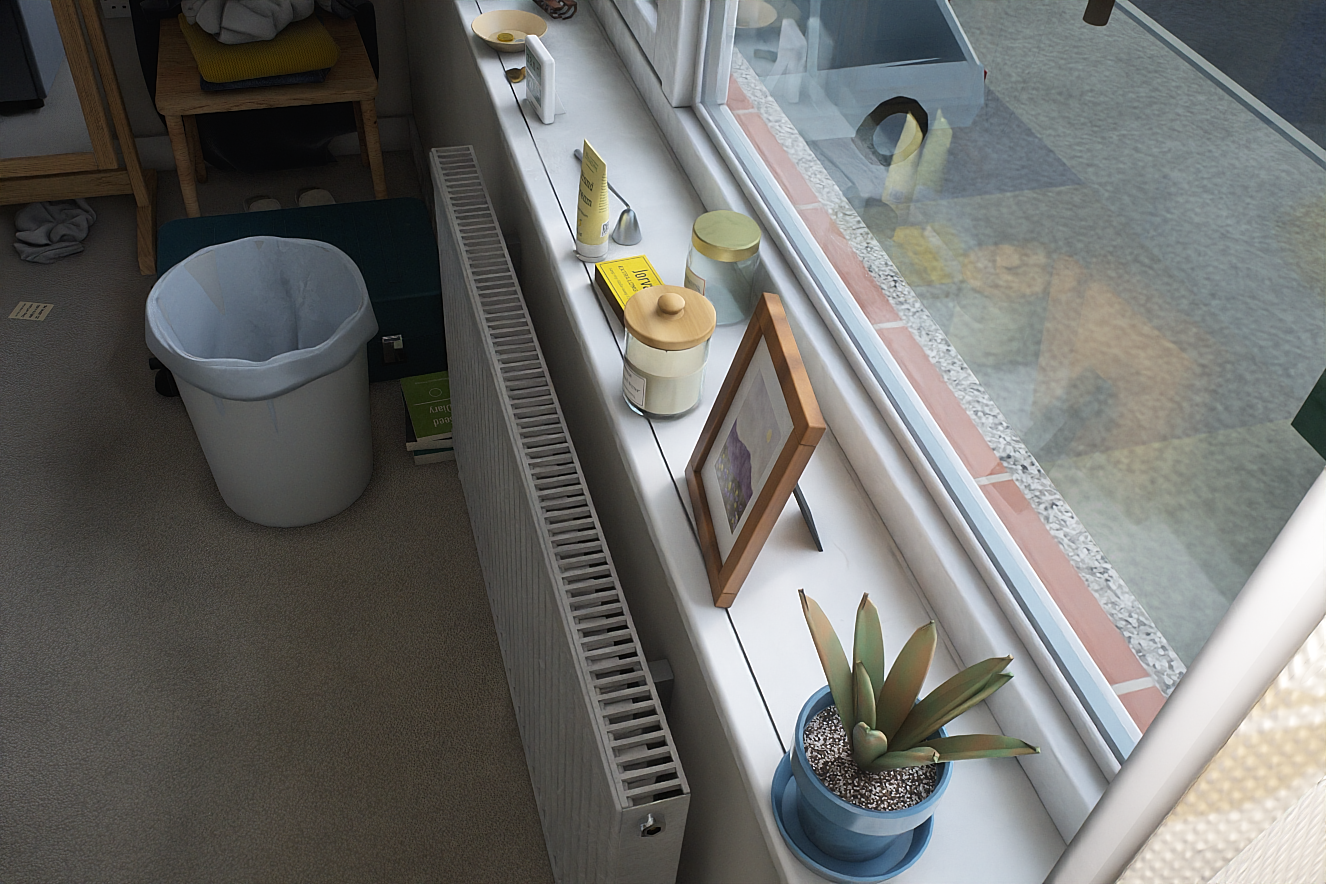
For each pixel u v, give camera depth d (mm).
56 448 2196
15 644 1878
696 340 990
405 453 2251
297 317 2088
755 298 1199
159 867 1631
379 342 2311
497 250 1512
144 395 2317
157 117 2824
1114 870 154
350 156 3015
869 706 662
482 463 1628
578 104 1469
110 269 2602
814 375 1077
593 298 1180
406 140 3041
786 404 828
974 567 888
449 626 1964
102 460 2182
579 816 1191
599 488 1335
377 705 1844
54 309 2489
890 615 912
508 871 1662
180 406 2302
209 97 2299
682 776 974
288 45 2298
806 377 813
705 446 963
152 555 2028
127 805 1694
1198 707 130
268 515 2064
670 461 1018
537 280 1531
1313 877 121
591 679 1038
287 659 1894
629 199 1318
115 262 2622
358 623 1955
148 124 2829
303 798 1721
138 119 2814
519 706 1658
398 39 2862
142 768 1738
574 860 1303
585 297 1180
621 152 1392
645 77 1464
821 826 728
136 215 2759
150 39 2590
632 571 1229
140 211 2670
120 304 2516
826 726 745
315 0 2444
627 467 1029
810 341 1077
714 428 949
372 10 2685
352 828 1693
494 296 1442
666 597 1097
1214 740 131
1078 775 763
